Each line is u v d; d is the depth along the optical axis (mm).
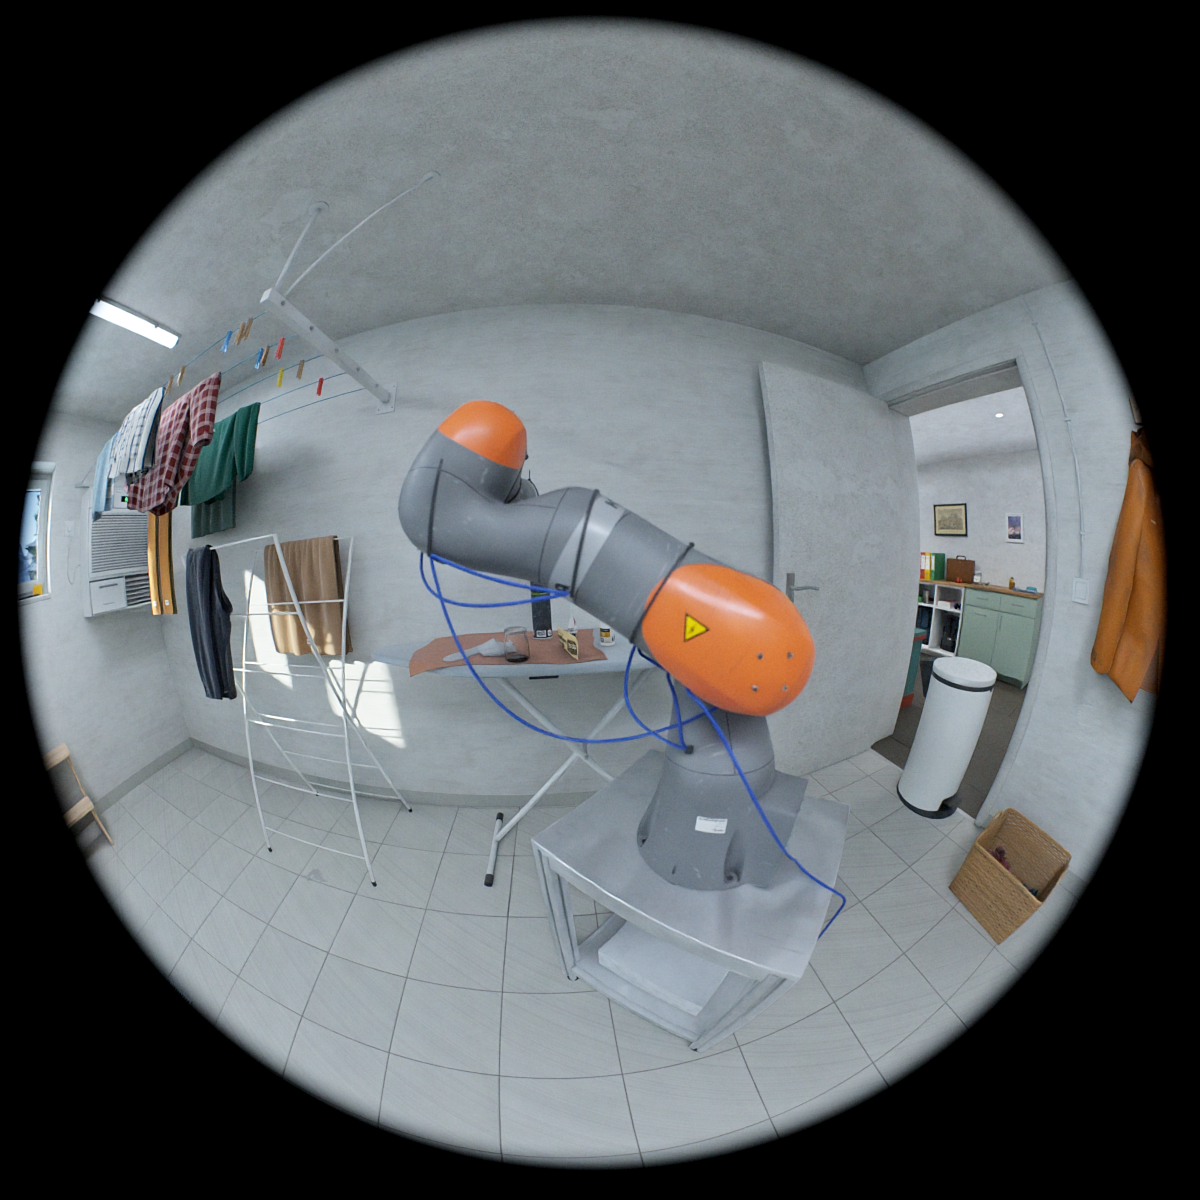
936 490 2631
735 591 314
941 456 2300
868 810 1035
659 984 416
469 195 489
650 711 1397
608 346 1183
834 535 1258
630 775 662
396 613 1235
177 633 1063
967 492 2172
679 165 404
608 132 301
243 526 1085
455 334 1107
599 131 297
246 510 1078
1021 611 1390
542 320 1138
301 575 1058
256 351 811
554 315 1140
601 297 1101
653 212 615
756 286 920
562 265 889
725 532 1332
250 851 682
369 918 648
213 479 765
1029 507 1350
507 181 462
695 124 239
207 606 626
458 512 366
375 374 1089
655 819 438
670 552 346
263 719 1209
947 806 801
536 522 360
